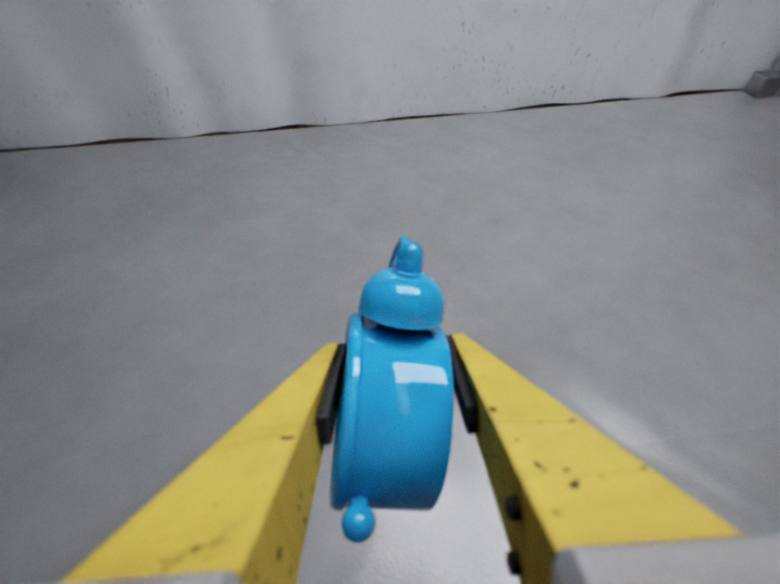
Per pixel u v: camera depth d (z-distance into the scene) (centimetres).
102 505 33.7
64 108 71.2
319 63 70.1
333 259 52.8
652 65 77.5
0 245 56.5
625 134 72.3
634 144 69.9
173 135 75.9
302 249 54.3
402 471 7.4
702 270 49.6
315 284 49.9
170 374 41.9
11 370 42.8
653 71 78.2
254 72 70.5
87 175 68.2
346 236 55.8
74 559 31.2
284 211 60.0
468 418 6.9
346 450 7.1
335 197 62.0
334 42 68.0
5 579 30.5
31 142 74.5
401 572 30.0
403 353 7.9
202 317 46.9
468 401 7.0
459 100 78.0
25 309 48.5
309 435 6.4
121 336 45.4
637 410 37.9
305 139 74.5
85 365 42.9
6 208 62.4
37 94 68.9
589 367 41.1
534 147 70.3
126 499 34.0
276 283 50.2
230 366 42.3
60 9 61.7
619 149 69.0
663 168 64.7
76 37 64.4
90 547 31.7
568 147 69.9
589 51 74.5
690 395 38.7
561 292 47.9
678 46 75.3
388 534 31.7
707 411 37.6
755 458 34.7
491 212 58.5
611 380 40.0
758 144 68.7
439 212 58.8
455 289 48.7
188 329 45.8
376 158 69.4
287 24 66.2
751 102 79.1
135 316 47.3
